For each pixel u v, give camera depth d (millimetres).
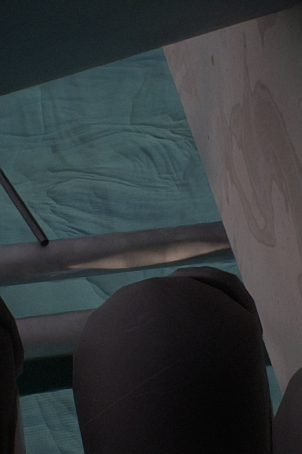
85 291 1041
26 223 1092
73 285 1050
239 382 91
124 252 985
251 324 95
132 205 1127
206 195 1152
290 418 77
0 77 401
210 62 664
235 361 92
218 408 90
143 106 1297
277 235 546
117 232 1002
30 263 971
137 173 1166
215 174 687
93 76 1349
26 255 972
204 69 684
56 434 893
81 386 94
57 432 894
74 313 918
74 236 1089
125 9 382
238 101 600
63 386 929
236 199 633
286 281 539
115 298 96
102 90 1329
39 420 904
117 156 1199
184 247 994
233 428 91
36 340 899
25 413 910
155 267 1001
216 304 94
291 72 488
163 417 89
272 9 443
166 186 1156
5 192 1144
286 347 554
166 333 91
